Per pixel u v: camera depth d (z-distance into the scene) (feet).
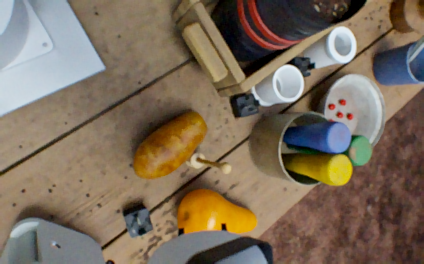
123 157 1.186
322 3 0.864
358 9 0.854
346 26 1.628
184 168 1.286
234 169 1.380
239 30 1.068
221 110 1.348
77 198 1.124
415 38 1.848
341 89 1.606
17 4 0.846
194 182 1.305
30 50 1.014
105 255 1.167
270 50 1.121
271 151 1.234
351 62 1.649
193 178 1.332
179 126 1.105
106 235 1.167
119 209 1.184
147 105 1.219
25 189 1.058
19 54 1.002
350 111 1.634
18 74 1.016
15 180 1.046
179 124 1.113
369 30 1.695
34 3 1.030
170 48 1.252
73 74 1.082
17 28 0.879
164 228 1.257
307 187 1.546
